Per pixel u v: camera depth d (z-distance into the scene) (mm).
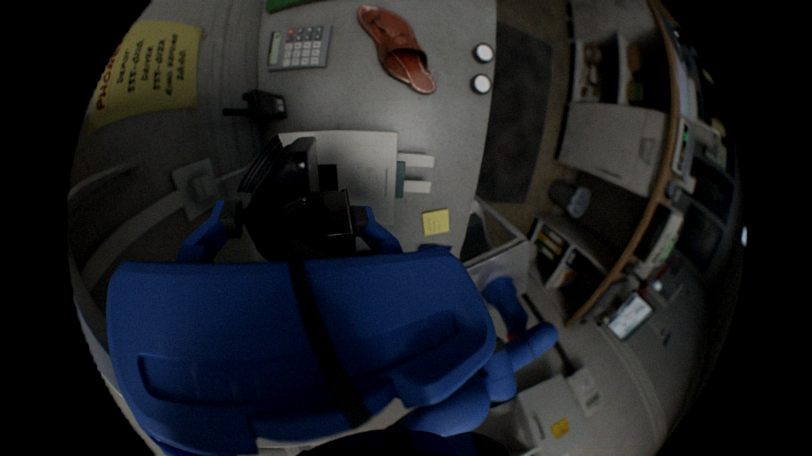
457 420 181
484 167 1197
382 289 78
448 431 169
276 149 78
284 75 272
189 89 110
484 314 88
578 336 868
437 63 301
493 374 310
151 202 94
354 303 68
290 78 279
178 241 143
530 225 1539
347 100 328
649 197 443
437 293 91
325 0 188
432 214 487
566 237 1099
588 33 441
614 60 509
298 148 77
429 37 267
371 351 60
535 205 1423
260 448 74
